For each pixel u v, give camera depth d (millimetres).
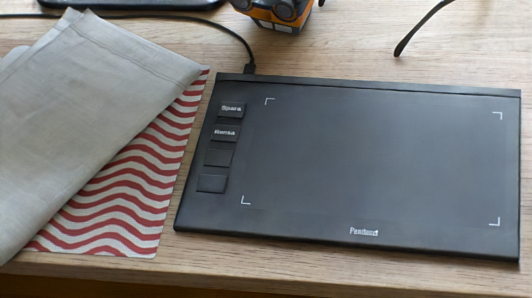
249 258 761
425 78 870
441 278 728
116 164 842
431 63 882
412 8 935
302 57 907
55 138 859
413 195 772
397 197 772
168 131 862
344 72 887
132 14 978
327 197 780
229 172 810
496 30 901
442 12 927
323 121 837
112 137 848
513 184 768
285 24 914
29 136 865
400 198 771
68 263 778
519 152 790
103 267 772
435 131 814
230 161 817
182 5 961
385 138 816
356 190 782
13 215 794
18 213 794
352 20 934
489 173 778
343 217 765
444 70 874
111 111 875
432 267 736
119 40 947
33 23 986
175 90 887
